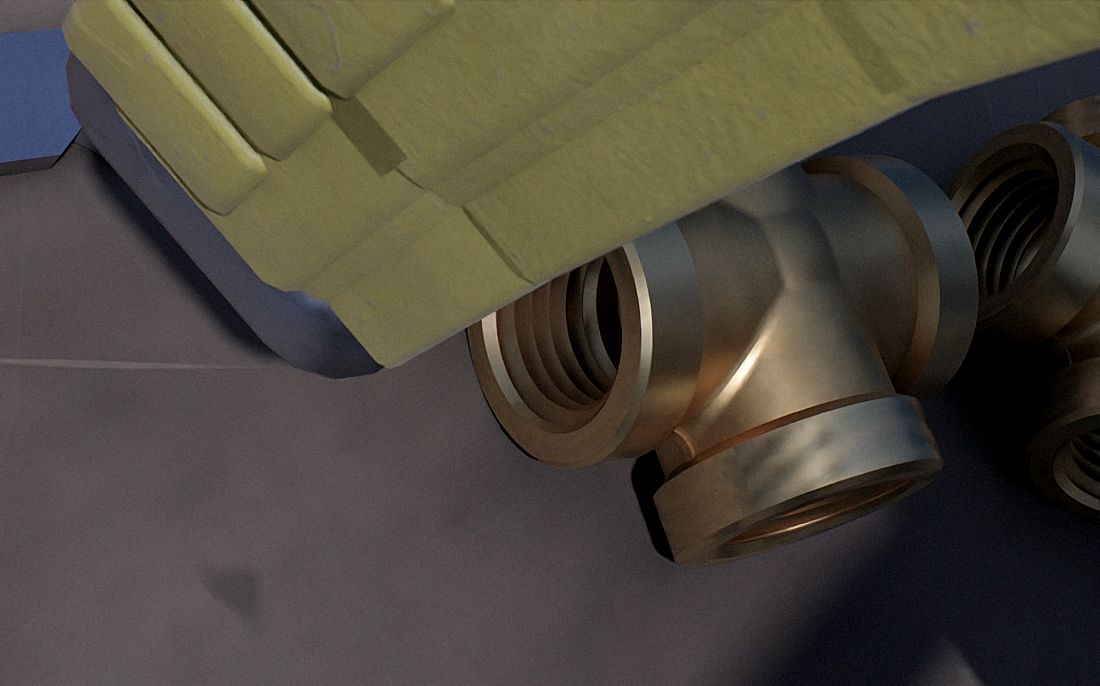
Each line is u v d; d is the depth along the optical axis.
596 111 0.054
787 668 0.122
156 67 0.069
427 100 0.059
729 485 0.111
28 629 0.095
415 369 0.118
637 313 0.107
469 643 0.109
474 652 0.109
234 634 0.101
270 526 0.106
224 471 0.106
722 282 0.113
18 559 0.097
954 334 0.125
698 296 0.109
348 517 0.109
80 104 0.077
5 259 0.106
